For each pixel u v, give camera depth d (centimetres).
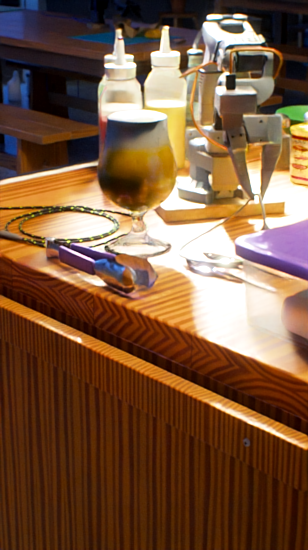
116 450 125.9
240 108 121.0
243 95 120.5
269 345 108.0
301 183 166.7
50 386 133.6
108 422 125.9
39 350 125.8
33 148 437.4
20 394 139.4
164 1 859.6
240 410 103.7
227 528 113.8
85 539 135.2
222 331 111.4
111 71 159.3
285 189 164.4
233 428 103.1
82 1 806.8
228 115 125.7
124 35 464.2
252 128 126.5
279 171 175.0
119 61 159.8
